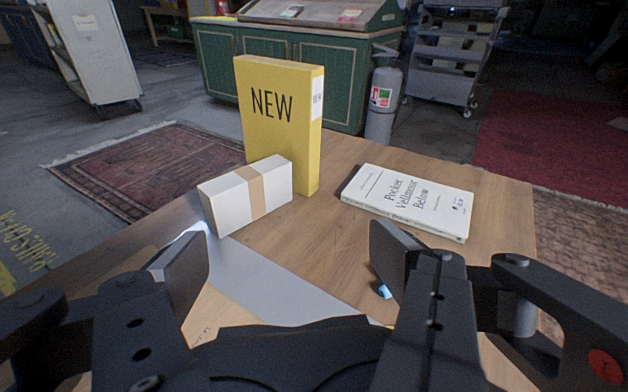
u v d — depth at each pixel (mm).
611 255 1332
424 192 421
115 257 325
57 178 1786
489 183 471
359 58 1894
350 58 1933
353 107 2098
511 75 4457
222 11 3766
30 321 58
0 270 1196
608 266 1277
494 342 76
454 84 2737
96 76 2375
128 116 2689
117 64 2449
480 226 382
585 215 1577
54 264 1228
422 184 439
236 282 299
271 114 384
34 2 2499
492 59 5606
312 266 320
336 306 278
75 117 2641
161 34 7849
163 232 360
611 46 4891
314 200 423
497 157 2135
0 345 52
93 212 1520
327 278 307
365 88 2090
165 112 2797
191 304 97
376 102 1937
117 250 334
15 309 61
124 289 68
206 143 2234
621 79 3946
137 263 312
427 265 74
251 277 304
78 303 71
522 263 72
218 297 279
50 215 1493
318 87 341
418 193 419
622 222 1533
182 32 5652
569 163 2078
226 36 2444
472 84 2646
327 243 350
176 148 2152
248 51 2391
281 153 411
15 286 1134
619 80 3961
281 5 2251
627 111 3096
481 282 74
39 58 4052
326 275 310
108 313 51
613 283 1200
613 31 5440
